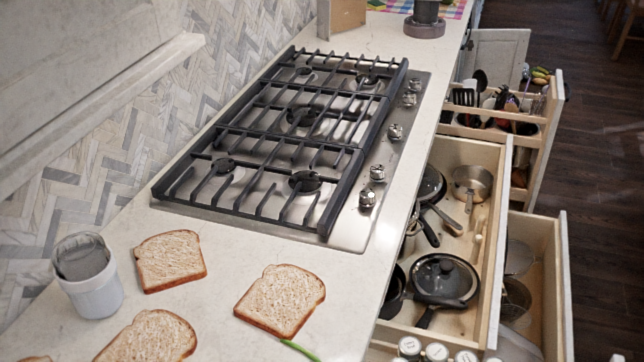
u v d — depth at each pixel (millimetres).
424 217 1768
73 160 1013
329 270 1026
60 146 564
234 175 1271
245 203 1190
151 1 675
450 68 1775
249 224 1130
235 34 1566
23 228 919
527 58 4031
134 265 1046
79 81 577
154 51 729
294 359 862
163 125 1291
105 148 1098
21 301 941
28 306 961
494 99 1865
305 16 2109
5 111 489
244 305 938
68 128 578
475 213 1778
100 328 919
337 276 1012
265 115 1519
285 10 1901
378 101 1509
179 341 877
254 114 1526
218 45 1480
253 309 931
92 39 584
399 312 1443
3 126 490
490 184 1846
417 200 1579
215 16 1435
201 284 1002
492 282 1309
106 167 1111
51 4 528
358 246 1068
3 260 887
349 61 1838
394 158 1324
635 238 2361
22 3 494
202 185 1183
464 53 2740
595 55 4068
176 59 749
